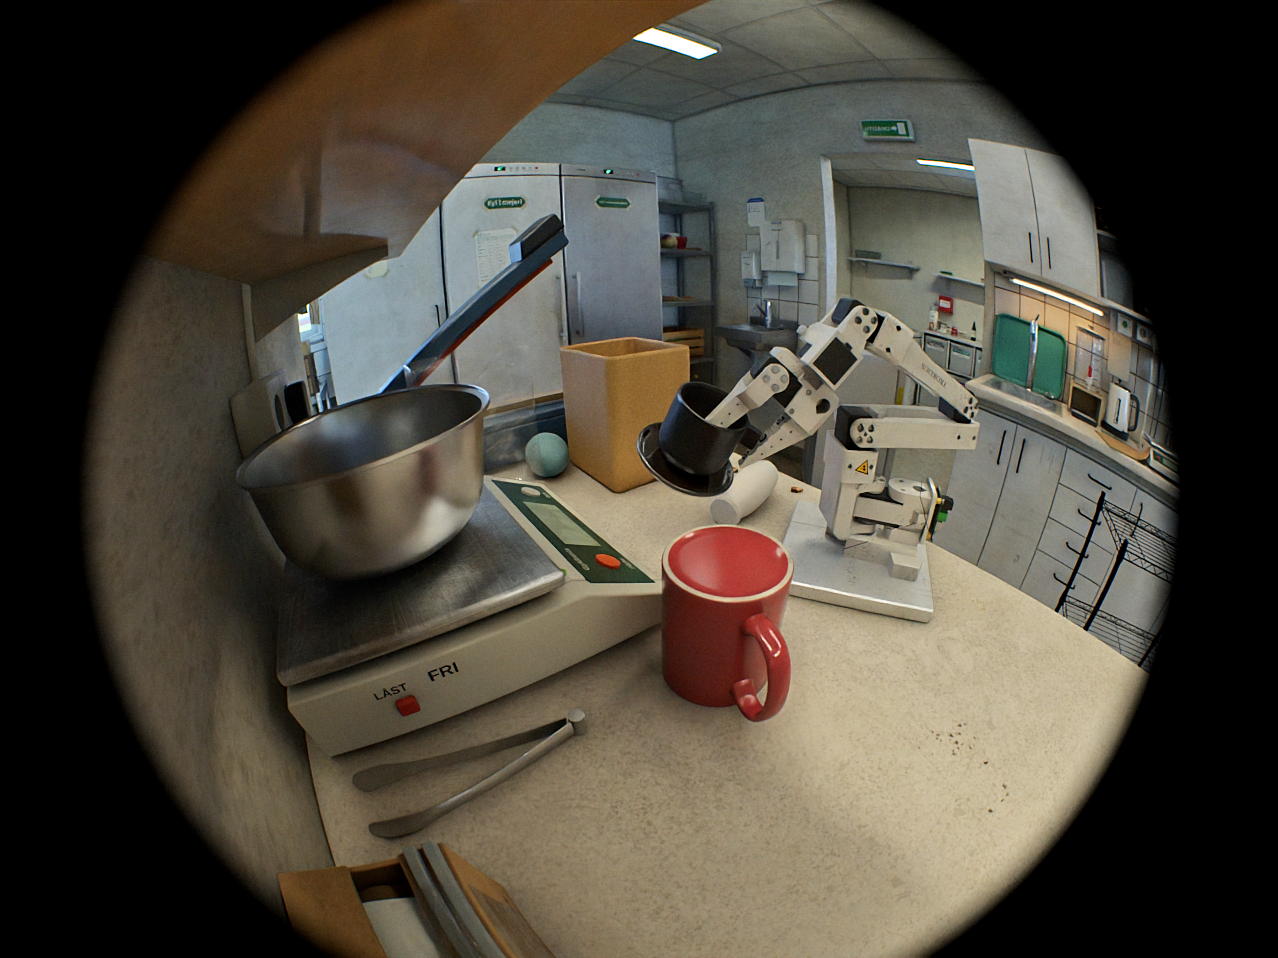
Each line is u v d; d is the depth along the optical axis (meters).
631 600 0.307
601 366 0.495
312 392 1.638
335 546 0.209
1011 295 1.278
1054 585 1.057
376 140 0.111
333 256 0.344
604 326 2.296
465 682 0.250
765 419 2.989
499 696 0.270
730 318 2.946
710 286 2.990
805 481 2.469
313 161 0.103
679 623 0.254
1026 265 0.967
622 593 0.301
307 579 0.259
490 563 0.280
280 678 0.177
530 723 0.266
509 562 0.281
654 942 0.126
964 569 0.369
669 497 0.545
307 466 0.305
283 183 0.108
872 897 0.124
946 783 0.177
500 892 0.139
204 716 0.104
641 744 0.250
